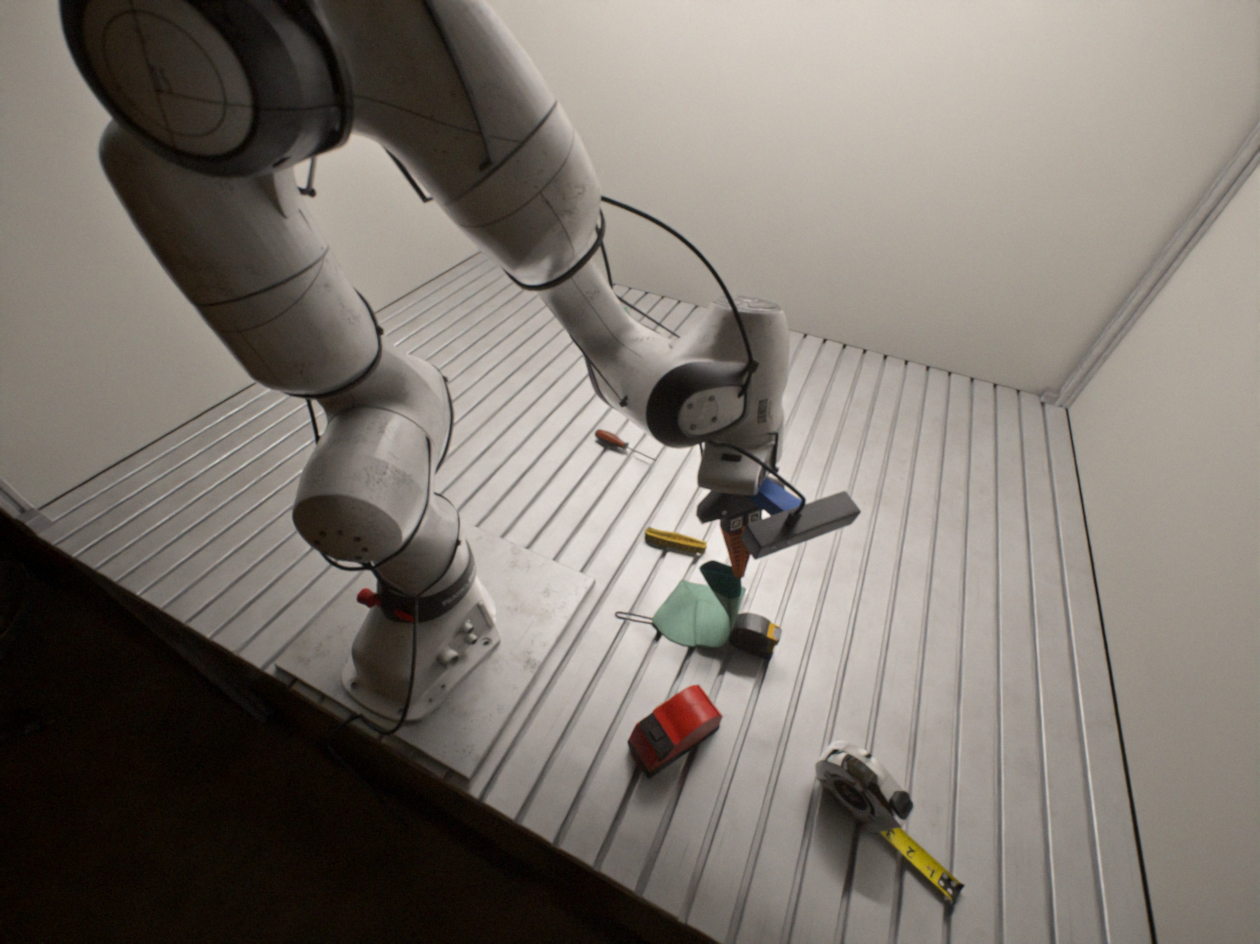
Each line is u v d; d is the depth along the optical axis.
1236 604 0.638
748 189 1.288
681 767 0.683
